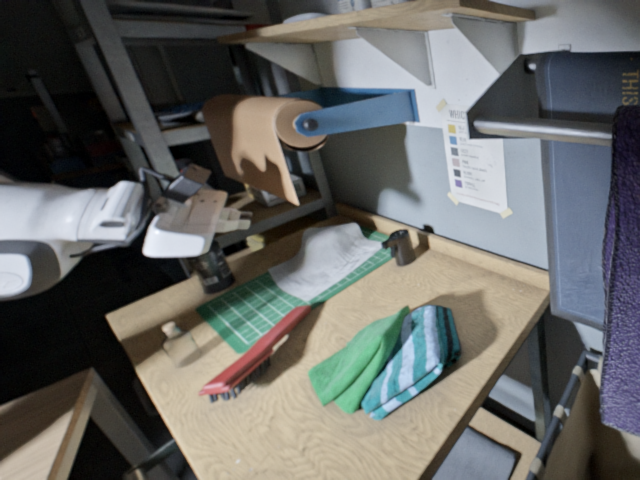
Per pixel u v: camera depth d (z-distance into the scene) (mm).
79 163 1807
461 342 646
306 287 801
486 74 714
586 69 420
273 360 601
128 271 2135
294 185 1172
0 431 463
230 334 656
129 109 733
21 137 2816
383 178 1035
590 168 464
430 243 970
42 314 1743
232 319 697
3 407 498
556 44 616
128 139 869
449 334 627
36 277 408
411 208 1013
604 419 402
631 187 290
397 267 889
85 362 1451
